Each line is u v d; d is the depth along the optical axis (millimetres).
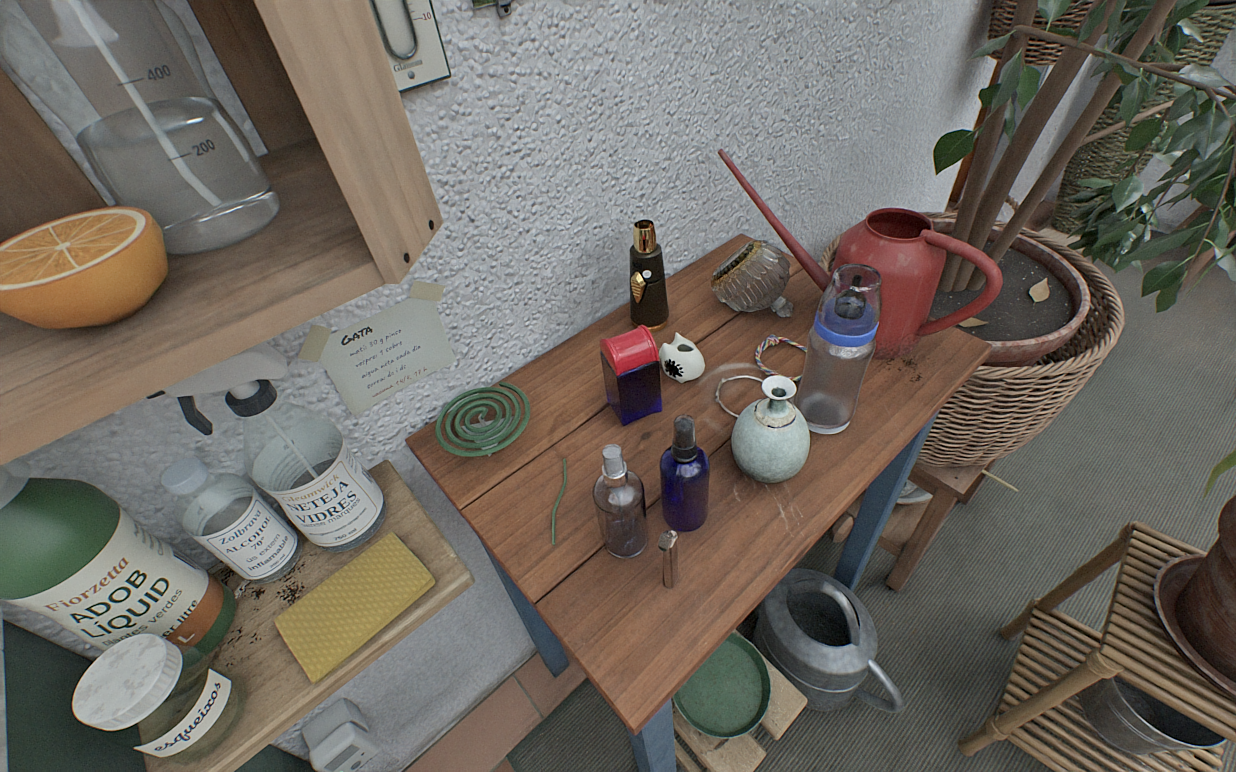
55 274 242
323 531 541
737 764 829
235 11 377
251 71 398
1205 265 1933
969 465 972
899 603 1208
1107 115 1764
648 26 615
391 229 301
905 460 812
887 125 1096
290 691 482
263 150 436
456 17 482
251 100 406
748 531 531
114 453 470
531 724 1103
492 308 663
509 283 661
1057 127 1926
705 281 821
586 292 757
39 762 413
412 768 1066
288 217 348
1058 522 1310
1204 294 1828
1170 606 720
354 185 270
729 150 811
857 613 984
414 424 671
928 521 1037
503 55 524
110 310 260
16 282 240
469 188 568
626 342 577
